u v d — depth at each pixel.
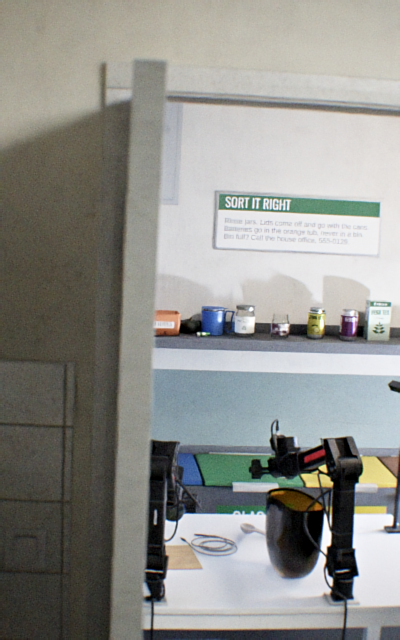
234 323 4.419
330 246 4.413
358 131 4.366
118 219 2.180
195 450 4.449
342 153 4.372
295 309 4.439
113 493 2.256
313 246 4.406
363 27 2.187
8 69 2.134
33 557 2.257
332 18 2.178
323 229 4.401
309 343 4.267
